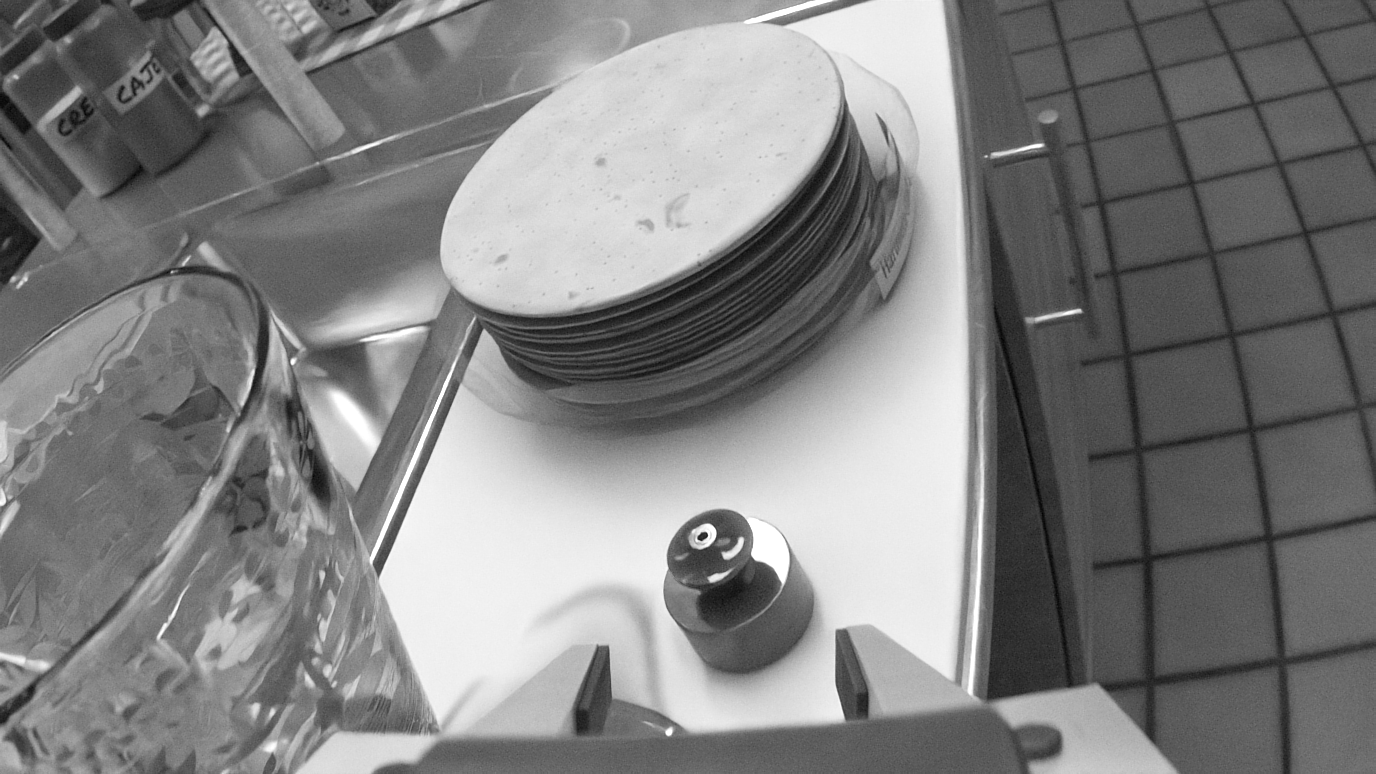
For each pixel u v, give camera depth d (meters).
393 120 0.637
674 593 0.253
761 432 0.302
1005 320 0.532
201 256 0.656
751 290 0.297
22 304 0.766
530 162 0.383
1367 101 1.138
